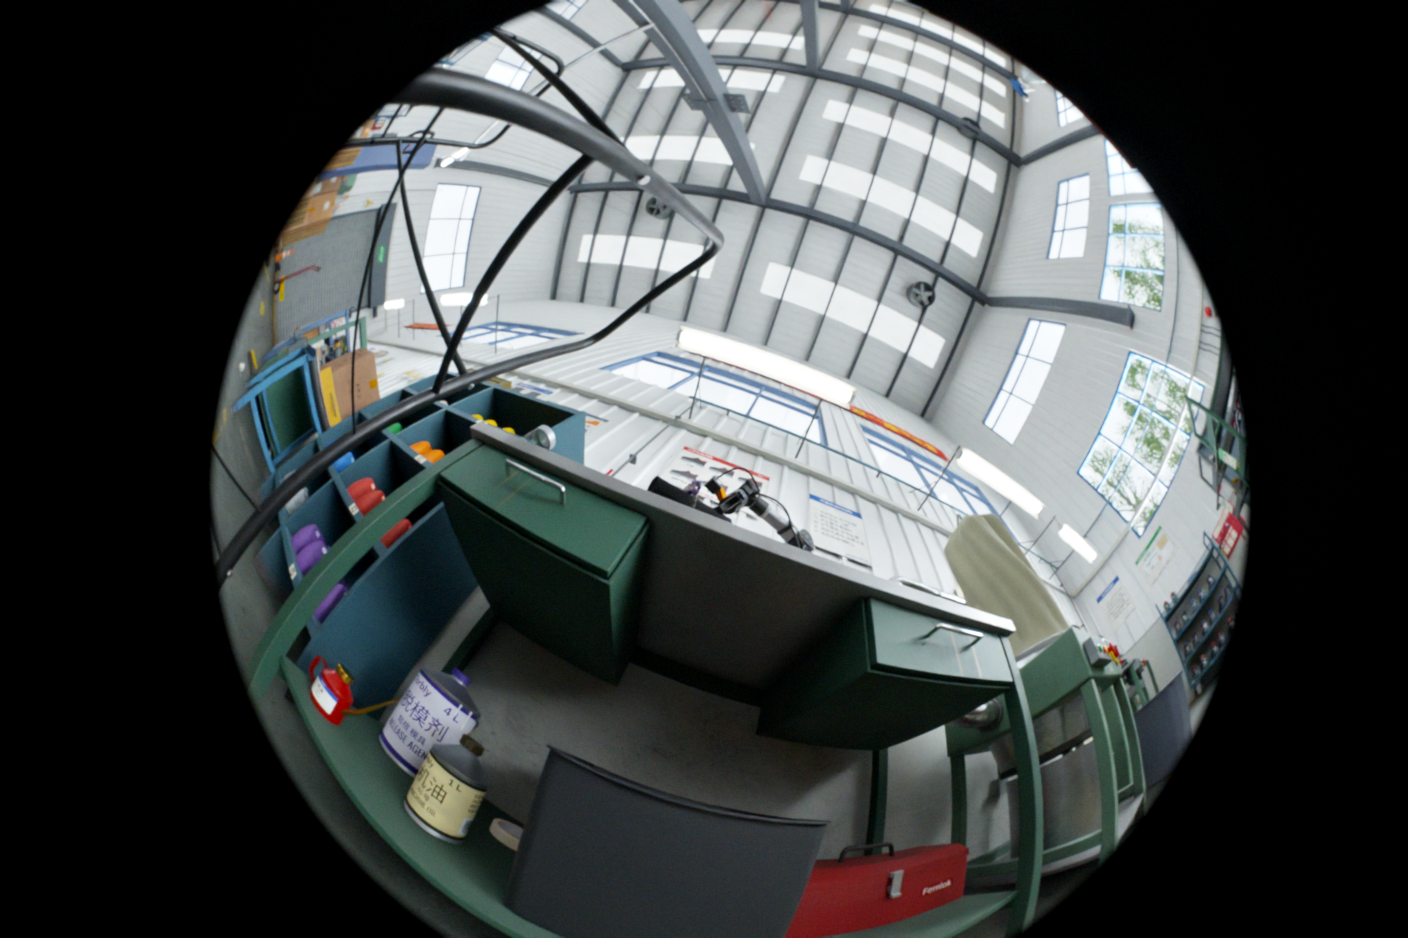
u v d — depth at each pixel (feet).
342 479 1.380
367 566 1.775
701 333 5.619
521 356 1.716
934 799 1.760
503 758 1.429
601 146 0.415
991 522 3.688
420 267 0.882
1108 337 5.037
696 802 1.474
